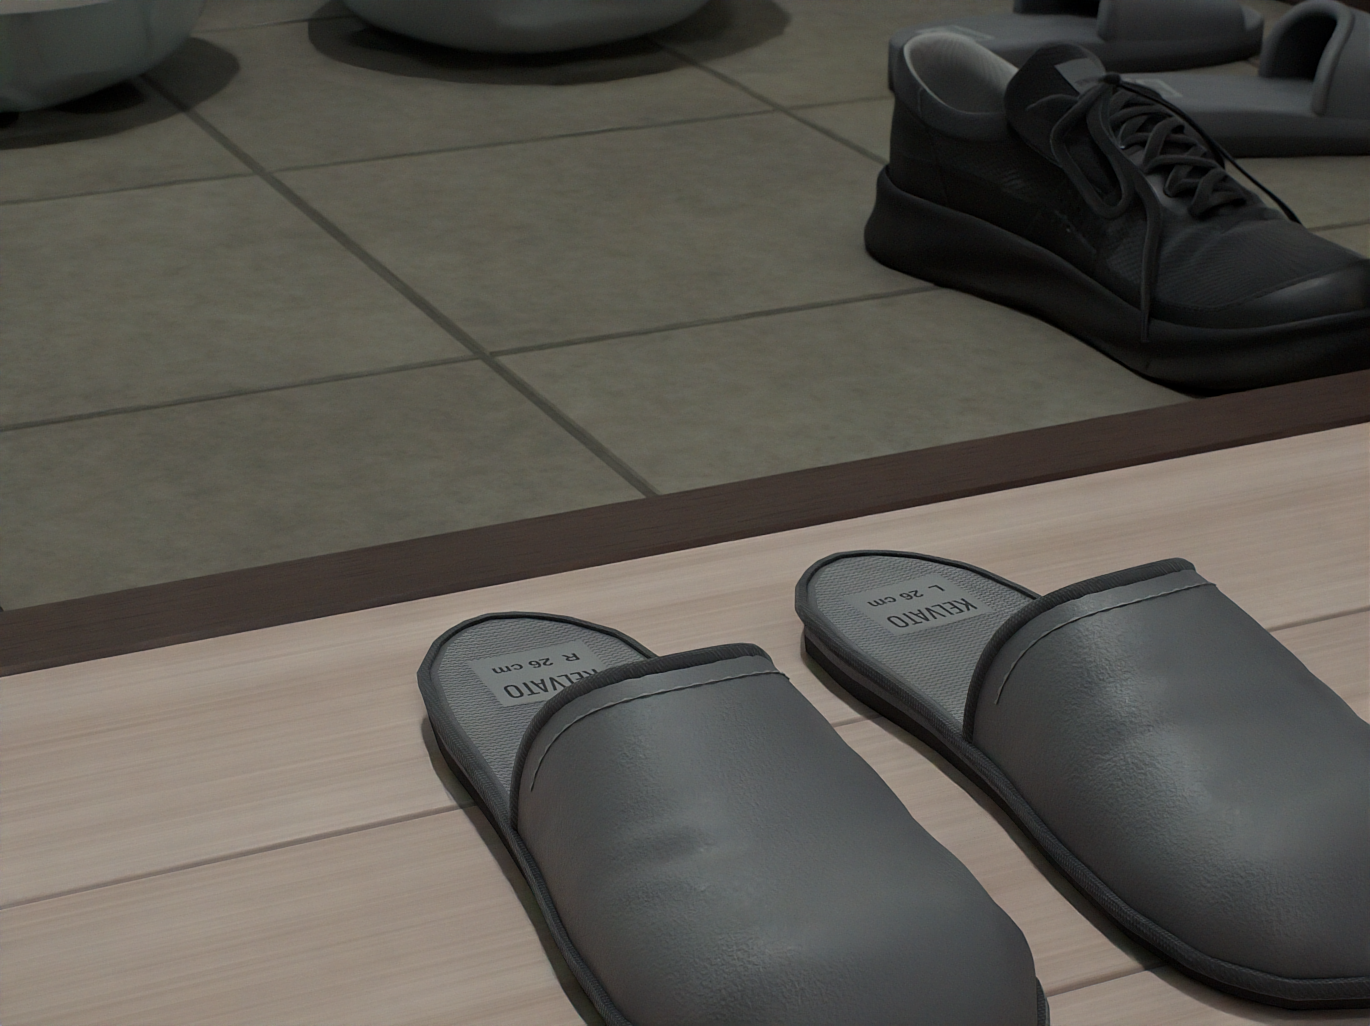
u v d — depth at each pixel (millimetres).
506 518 1083
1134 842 730
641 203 1448
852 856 690
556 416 1182
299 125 1573
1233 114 1520
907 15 1819
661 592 927
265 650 886
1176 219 1232
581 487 1111
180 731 836
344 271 1346
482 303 1306
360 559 947
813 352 1252
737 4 1841
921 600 883
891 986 658
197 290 1319
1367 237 1409
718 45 1744
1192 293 1208
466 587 931
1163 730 746
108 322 1278
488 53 1720
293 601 916
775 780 708
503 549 955
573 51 1727
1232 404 1084
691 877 683
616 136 1559
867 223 1379
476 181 1480
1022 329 1282
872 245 1366
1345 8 1540
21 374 1217
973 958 669
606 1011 685
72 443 1147
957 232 1321
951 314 1299
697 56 1719
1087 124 1264
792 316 1295
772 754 714
